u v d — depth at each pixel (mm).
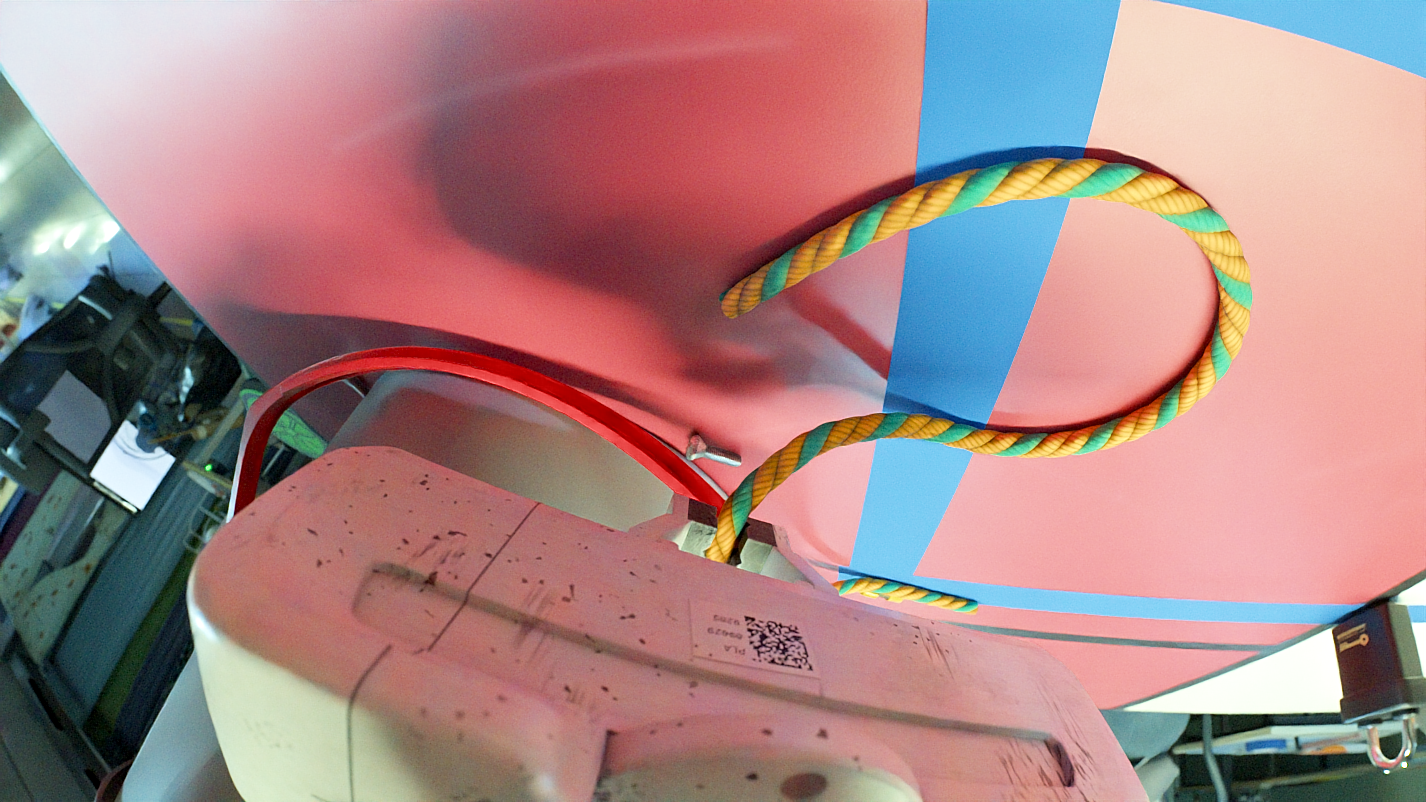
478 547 97
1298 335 105
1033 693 106
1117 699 453
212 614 51
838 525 271
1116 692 430
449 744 51
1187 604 246
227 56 130
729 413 218
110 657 2024
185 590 2416
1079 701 106
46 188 1782
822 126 115
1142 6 70
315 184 172
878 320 157
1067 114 93
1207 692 384
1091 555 230
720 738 62
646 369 209
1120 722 940
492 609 86
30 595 2149
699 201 142
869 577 313
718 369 197
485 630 82
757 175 130
